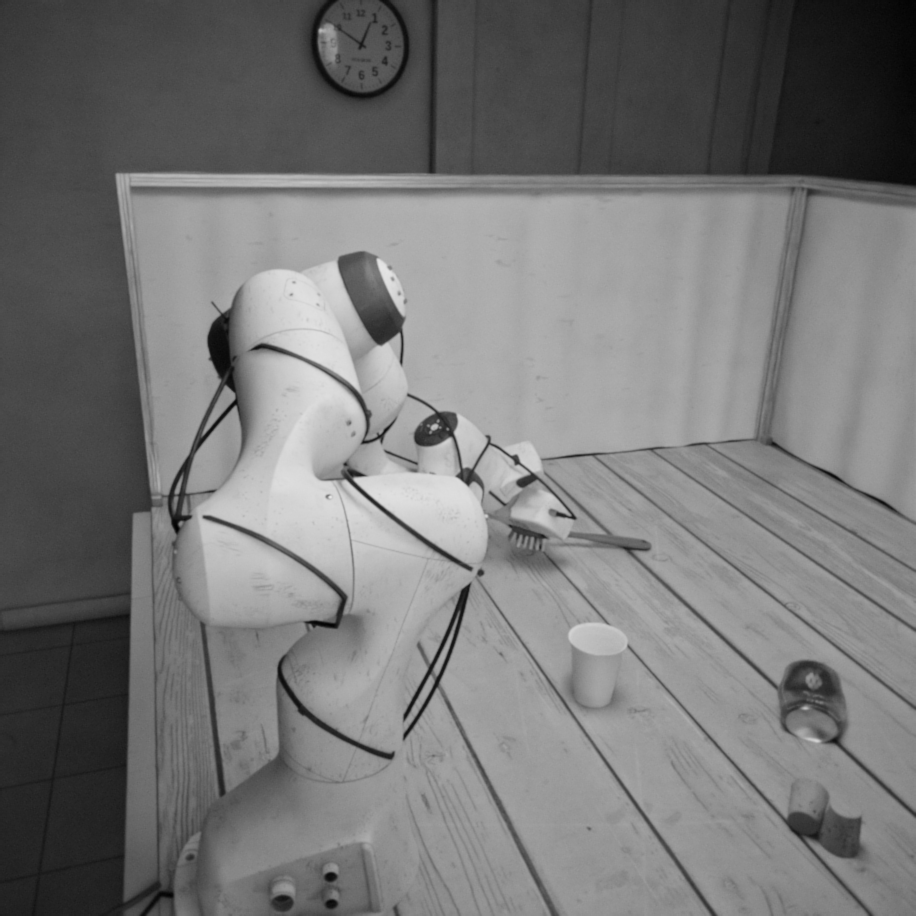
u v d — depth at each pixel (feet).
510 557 4.766
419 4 8.290
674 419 6.339
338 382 2.563
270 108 8.210
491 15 8.116
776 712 3.591
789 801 3.045
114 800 6.980
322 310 2.739
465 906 2.681
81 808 6.896
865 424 5.659
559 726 3.469
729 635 4.110
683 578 4.602
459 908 2.674
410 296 5.450
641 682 3.751
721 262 6.041
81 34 7.573
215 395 2.604
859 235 5.591
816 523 5.273
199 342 5.146
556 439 6.113
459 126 8.341
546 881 2.775
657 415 6.313
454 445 4.046
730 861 2.872
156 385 5.155
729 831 2.991
